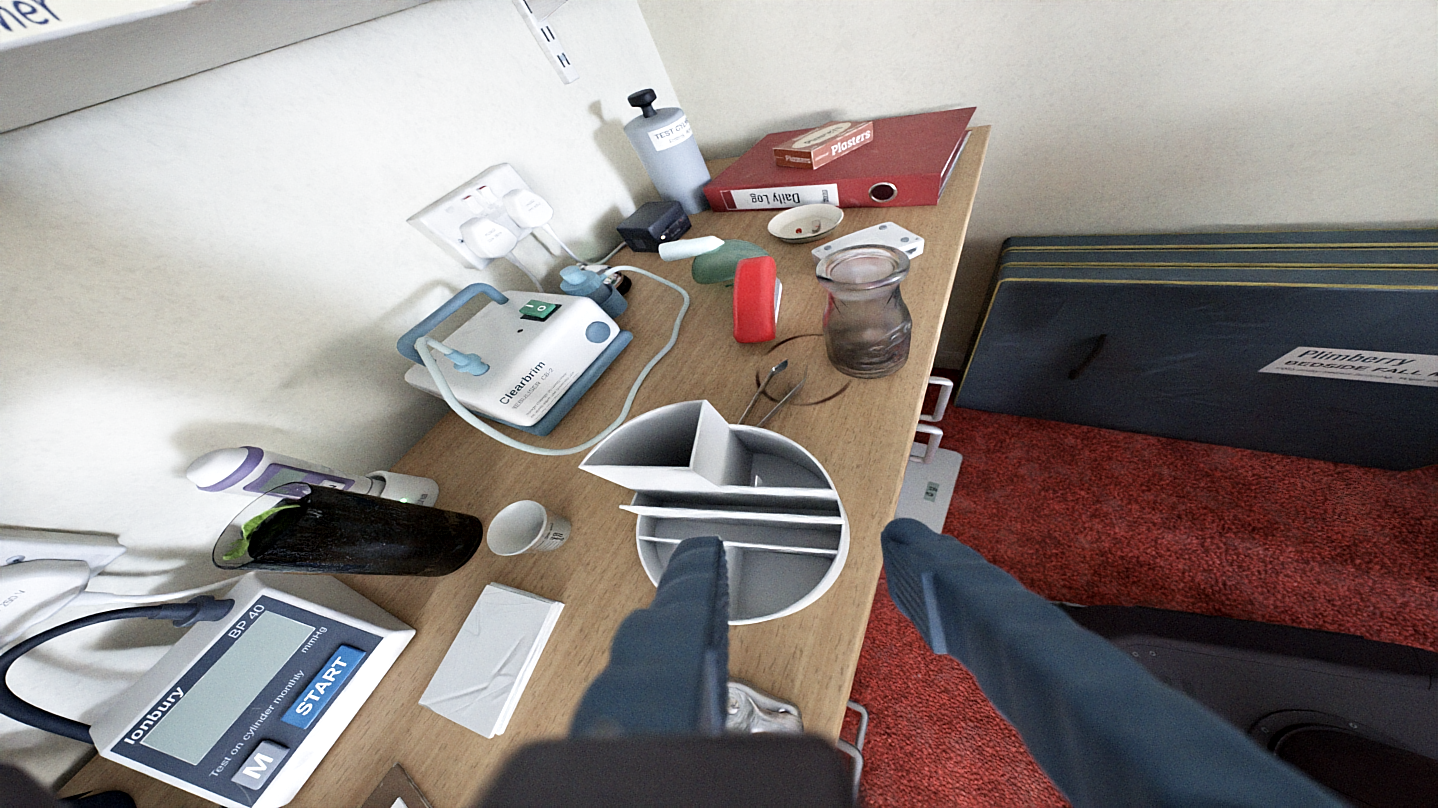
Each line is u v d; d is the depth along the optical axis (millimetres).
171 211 302
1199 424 863
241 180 327
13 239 254
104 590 311
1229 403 776
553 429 415
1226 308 597
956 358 1183
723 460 262
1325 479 827
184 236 309
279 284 358
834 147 552
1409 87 454
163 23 163
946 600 124
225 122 315
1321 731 503
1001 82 569
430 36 414
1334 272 532
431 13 410
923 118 593
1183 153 576
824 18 568
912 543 154
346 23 333
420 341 305
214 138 312
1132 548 835
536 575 311
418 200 434
